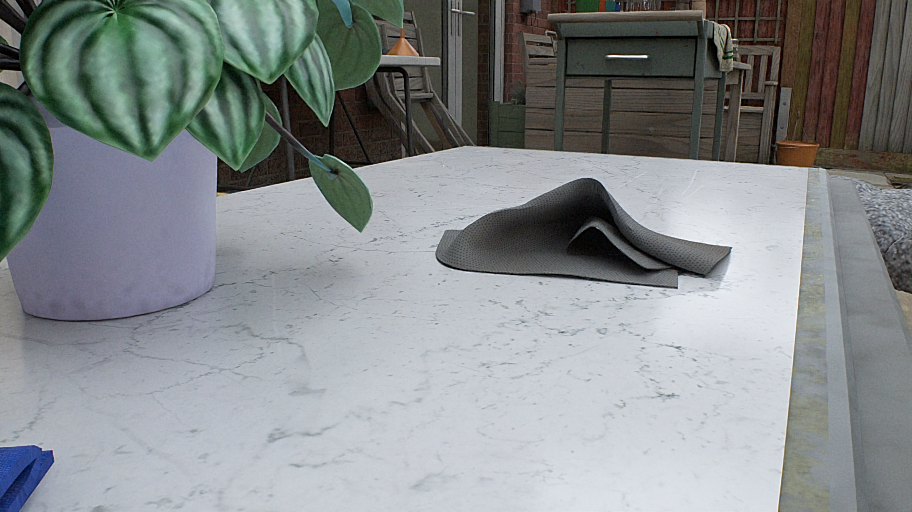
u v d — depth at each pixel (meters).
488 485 0.167
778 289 0.321
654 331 0.268
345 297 0.308
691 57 1.928
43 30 0.196
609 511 0.157
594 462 0.177
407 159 0.799
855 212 0.610
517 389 0.219
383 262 0.365
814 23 4.975
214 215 0.315
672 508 0.158
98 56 0.196
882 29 4.772
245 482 0.167
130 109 0.197
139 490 0.163
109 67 0.197
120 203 0.263
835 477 0.176
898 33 4.732
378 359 0.241
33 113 0.206
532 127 3.109
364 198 0.347
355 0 0.313
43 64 0.193
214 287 0.321
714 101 2.722
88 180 0.256
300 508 0.157
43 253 0.264
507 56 5.250
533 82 3.059
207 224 0.304
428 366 0.236
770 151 5.314
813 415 0.209
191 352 0.246
